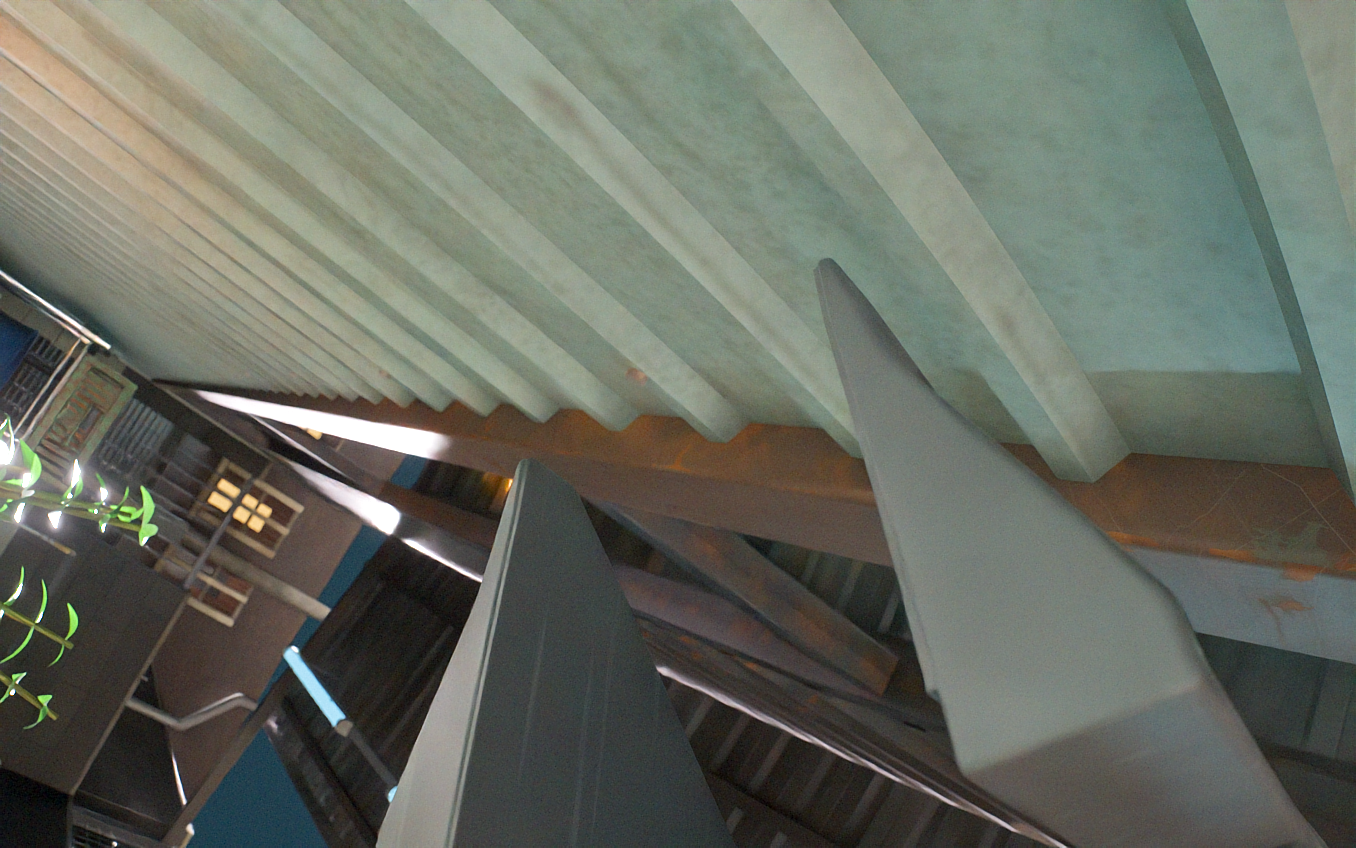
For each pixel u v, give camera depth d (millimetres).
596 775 127
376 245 437
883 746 1598
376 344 645
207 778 4670
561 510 150
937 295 211
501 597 129
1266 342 176
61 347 4212
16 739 4137
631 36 199
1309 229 131
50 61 427
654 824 132
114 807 4549
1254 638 244
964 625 72
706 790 145
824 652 988
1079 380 228
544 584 138
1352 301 139
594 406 458
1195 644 58
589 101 232
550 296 345
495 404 612
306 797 4149
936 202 190
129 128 457
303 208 439
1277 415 195
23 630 4150
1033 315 213
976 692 67
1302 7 103
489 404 611
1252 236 154
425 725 122
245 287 670
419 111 284
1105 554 66
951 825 2021
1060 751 62
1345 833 629
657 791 136
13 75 484
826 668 1147
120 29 313
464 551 2690
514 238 325
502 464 649
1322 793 657
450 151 301
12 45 418
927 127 178
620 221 260
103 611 4406
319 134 344
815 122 178
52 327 4177
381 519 4229
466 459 721
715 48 189
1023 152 170
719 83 200
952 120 173
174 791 5278
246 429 4383
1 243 1824
